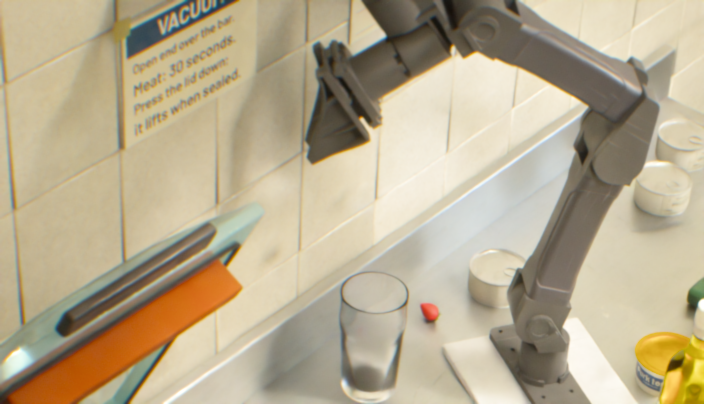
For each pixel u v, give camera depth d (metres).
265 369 2.694
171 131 2.335
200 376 2.579
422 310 2.841
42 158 2.171
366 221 2.782
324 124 2.411
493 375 2.766
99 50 2.168
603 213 2.587
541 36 2.400
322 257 2.729
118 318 1.857
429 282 2.919
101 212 2.295
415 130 2.780
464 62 2.807
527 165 3.049
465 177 2.956
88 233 2.293
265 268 2.626
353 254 2.793
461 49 2.372
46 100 2.135
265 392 2.707
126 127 2.259
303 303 2.709
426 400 2.732
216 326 2.597
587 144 2.540
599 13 3.070
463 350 2.798
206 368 2.592
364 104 2.394
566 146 3.127
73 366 1.839
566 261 2.626
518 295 2.681
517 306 2.672
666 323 2.912
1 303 2.223
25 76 2.093
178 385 2.562
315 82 2.530
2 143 2.109
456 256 2.971
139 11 2.194
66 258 2.281
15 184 2.154
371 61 2.387
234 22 2.335
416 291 2.900
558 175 3.150
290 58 2.463
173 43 2.261
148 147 2.313
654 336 2.817
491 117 2.939
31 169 2.164
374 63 2.386
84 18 2.126
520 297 2.676
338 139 2.424
